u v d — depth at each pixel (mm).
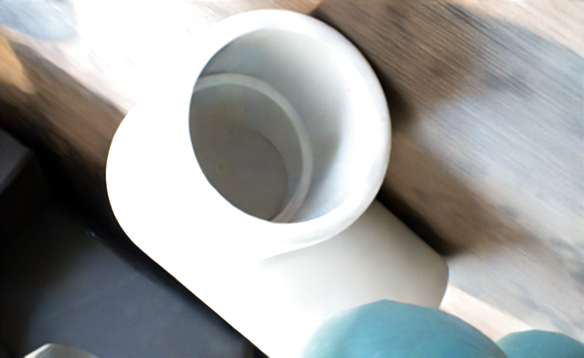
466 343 78
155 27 200
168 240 172
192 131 201
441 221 190
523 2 126
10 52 271
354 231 183
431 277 188
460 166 169
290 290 181
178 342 316
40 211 331
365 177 155
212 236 155
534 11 126
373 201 191
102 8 209
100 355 315
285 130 184
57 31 236
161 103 151
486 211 176
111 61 230
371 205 190
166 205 159
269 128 190
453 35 141
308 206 173
